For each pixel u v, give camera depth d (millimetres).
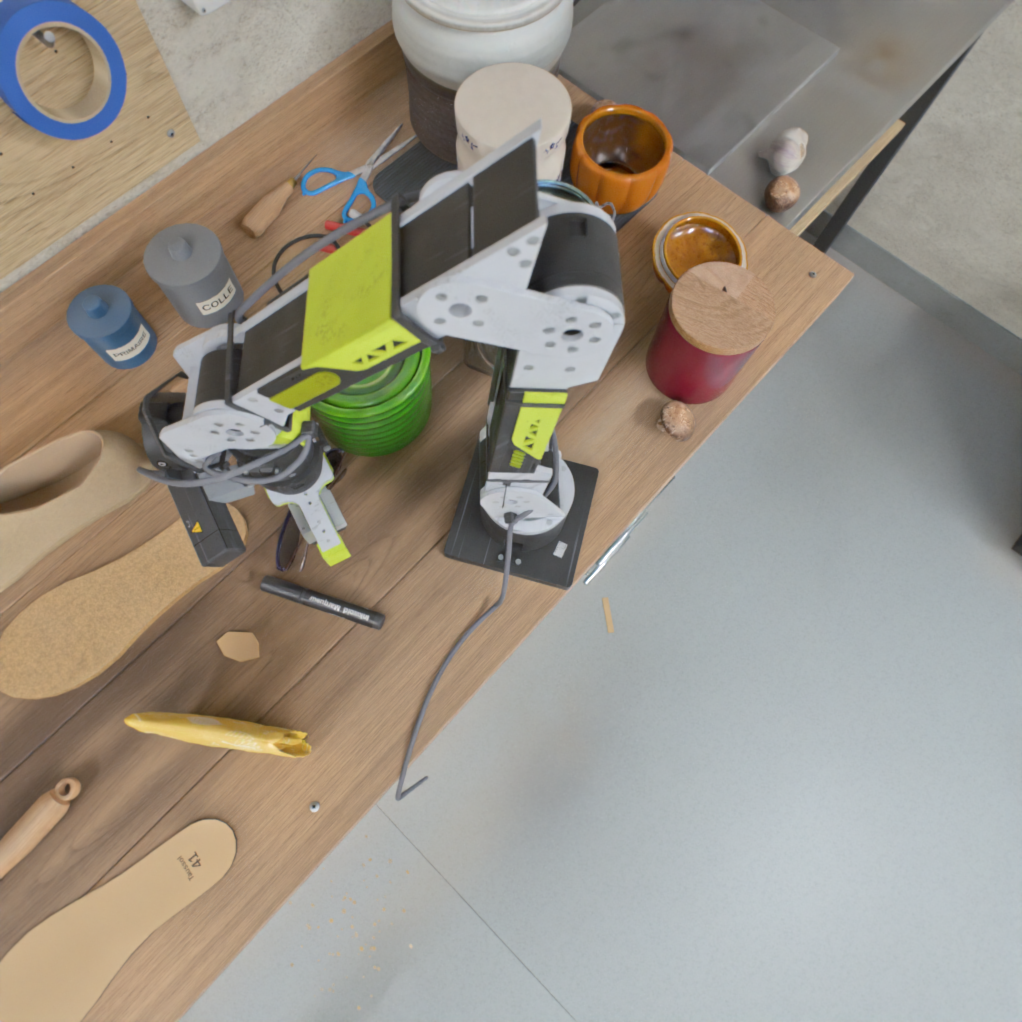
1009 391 1824
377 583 711
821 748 1512
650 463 760
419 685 676
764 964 1371
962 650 1589
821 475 1735
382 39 897
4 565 681
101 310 729
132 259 831
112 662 677
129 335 753
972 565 1659
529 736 1513
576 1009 1342
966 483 1732
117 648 676
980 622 1612
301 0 796
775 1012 1344
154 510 735
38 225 722
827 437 1772
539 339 356
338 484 748
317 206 877
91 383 786
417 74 806
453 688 676
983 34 1386
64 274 776
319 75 873
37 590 704
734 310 685
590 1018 1337
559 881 1417
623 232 869
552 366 392
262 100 847
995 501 1717
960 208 1655
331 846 627
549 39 758
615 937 1384
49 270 767
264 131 852
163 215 823
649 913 1400
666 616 1608
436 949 1374
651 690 1550
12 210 692
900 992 1358
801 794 1480
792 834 1453
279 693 672
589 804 1468
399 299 335
